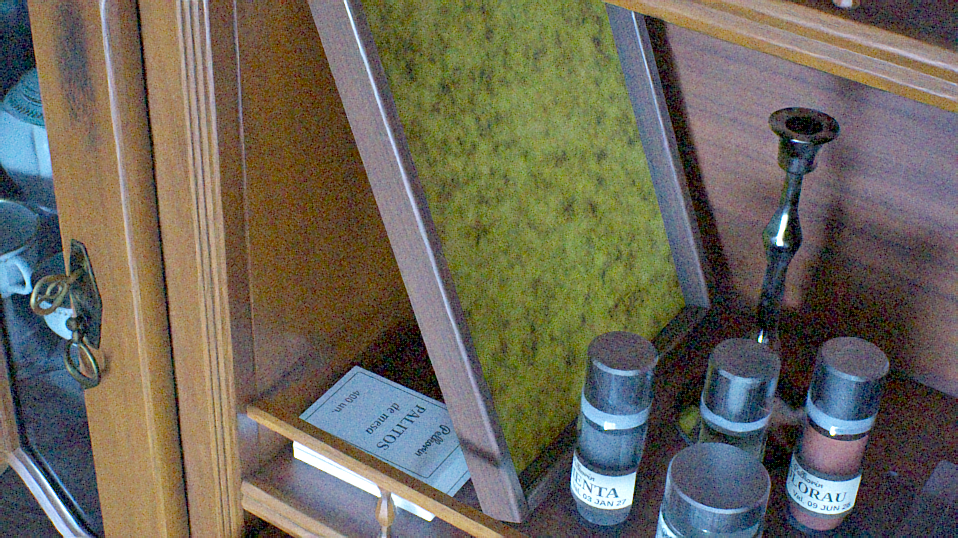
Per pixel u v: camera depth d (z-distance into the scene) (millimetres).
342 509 921
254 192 839
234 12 769
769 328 949
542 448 950
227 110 792
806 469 891
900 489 954
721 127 1042
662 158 1035
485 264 905
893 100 956
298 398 959
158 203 848
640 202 1037
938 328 1015
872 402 856
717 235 1088
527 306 937
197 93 781
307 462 953
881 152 978
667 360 1026
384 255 986
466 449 896
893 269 1014
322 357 966
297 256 899
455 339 855
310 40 831
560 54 964
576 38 978
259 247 862
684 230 1053
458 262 885
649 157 1041
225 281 847
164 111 806
